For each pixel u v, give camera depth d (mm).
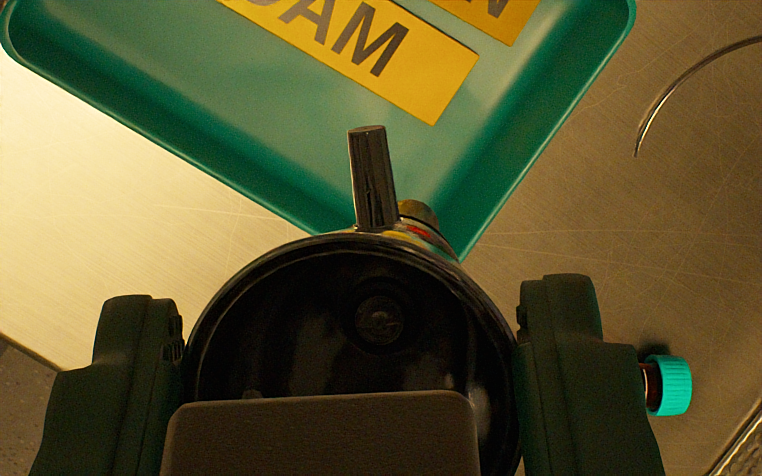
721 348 718
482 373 315
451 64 640
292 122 636
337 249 278
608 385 263
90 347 651
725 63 674
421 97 642
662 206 689
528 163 634
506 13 639
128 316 288
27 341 644
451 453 194
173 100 621
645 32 661
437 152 654
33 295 638
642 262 695
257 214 649
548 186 674
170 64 618
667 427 725
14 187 623
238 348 309
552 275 293
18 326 641
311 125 639
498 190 639
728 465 733
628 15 624
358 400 204
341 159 646
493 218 639
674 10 661
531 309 285
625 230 689
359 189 346
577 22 644
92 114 620
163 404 268
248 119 632
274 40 624
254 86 628
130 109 599
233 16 617
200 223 644
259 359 317
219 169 608
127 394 269
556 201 677
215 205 643
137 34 611
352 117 641
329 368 332
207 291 654
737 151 689
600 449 249
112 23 608
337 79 635
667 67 669
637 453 248
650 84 669
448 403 202
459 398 204
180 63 619
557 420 258
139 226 639
